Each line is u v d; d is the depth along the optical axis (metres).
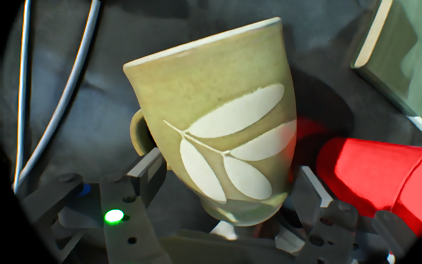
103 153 0.151
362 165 0.131
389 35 0.168
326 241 0.054
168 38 0.153
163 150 0.096
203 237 0.059
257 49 0.076
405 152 0.112
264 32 0.077
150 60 0.072
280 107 0.088
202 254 0.052
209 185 0.093
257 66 0.078
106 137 0.150
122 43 0.147
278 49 0.086
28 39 0.131
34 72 0.135
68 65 0.140
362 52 0.182
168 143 0.089
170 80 0.074
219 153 0.082
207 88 0.074
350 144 0.159
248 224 0.120
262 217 0.110
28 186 0.140
